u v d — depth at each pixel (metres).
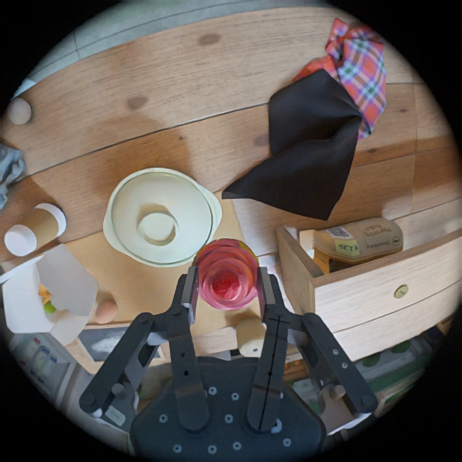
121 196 0.290
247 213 0.407
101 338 0.508
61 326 0.382
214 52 0.294
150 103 0.315
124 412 0.085
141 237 0.292
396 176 0.403
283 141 0.355
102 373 0.093
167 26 0.863
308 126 0.348
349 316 0.279
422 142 0.377
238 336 0.490
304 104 0.323
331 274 0.261
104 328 0.494
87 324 0.488
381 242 0.371
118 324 0.486
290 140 0.354
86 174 0.349
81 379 1.566
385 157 0.385
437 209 0.448
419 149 0.383
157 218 0.292
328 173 0.376
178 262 0.351
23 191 0.347
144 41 0.278
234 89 0.318
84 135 0.323
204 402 0.079
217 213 0.320
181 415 0.074
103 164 0.346
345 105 0.298
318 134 0.355
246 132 0.347
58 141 0.321
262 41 0.292
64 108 0.302
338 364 0.096
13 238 0.273
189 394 0.081
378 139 0.369
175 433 0.075
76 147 0.329
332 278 0.255
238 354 1.853
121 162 0.348
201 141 0.346
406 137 0.371
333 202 0.411
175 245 0.313
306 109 0.331
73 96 0.297
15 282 0.353
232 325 0.531
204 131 0.340
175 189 0.288
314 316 0.120
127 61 0.287
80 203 0.368
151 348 0.125
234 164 0.367
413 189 0.420
